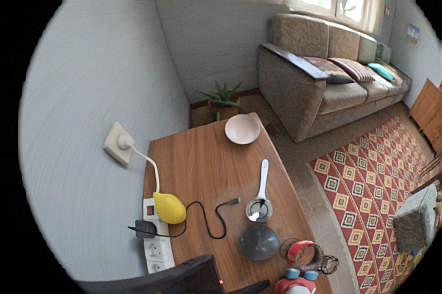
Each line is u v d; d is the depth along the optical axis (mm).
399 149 736
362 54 1002
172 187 318
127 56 323
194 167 354
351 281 246
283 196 283
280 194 287
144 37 444
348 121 950
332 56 999
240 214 267
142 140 391
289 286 124
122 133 265
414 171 517
